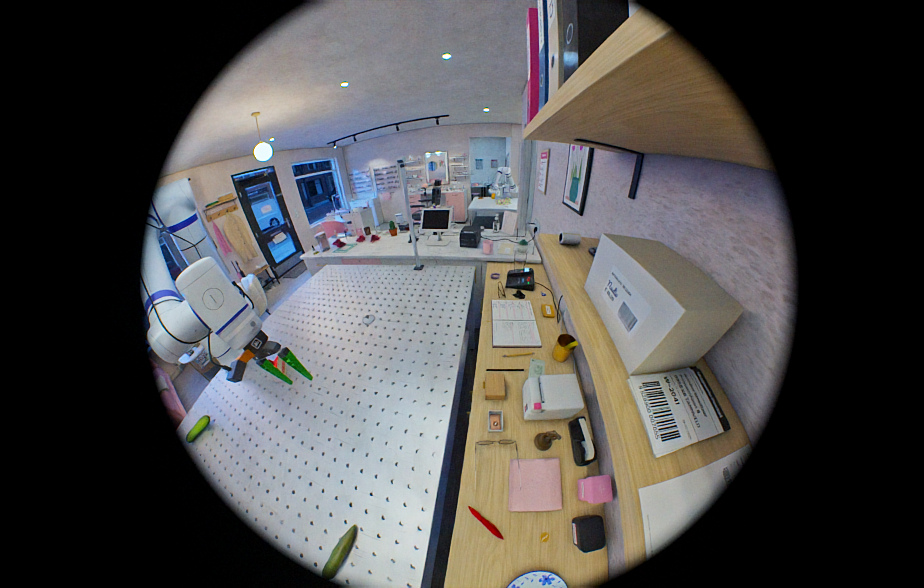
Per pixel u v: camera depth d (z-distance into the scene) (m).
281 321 0.835
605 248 0.270
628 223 0.408
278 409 0.449
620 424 0.143
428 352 0.722
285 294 2.548
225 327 0.205
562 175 0.888
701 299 0.127
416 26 0.602
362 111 2.018
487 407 0.567
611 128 0.193
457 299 0.986
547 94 0.216
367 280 1.166
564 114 0.180
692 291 0.139
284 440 0.368
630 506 0.079
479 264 1.430
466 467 0.412
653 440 0.116
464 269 1.233
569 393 0.478
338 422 0.464
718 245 0.162
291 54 0.481
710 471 0.064
